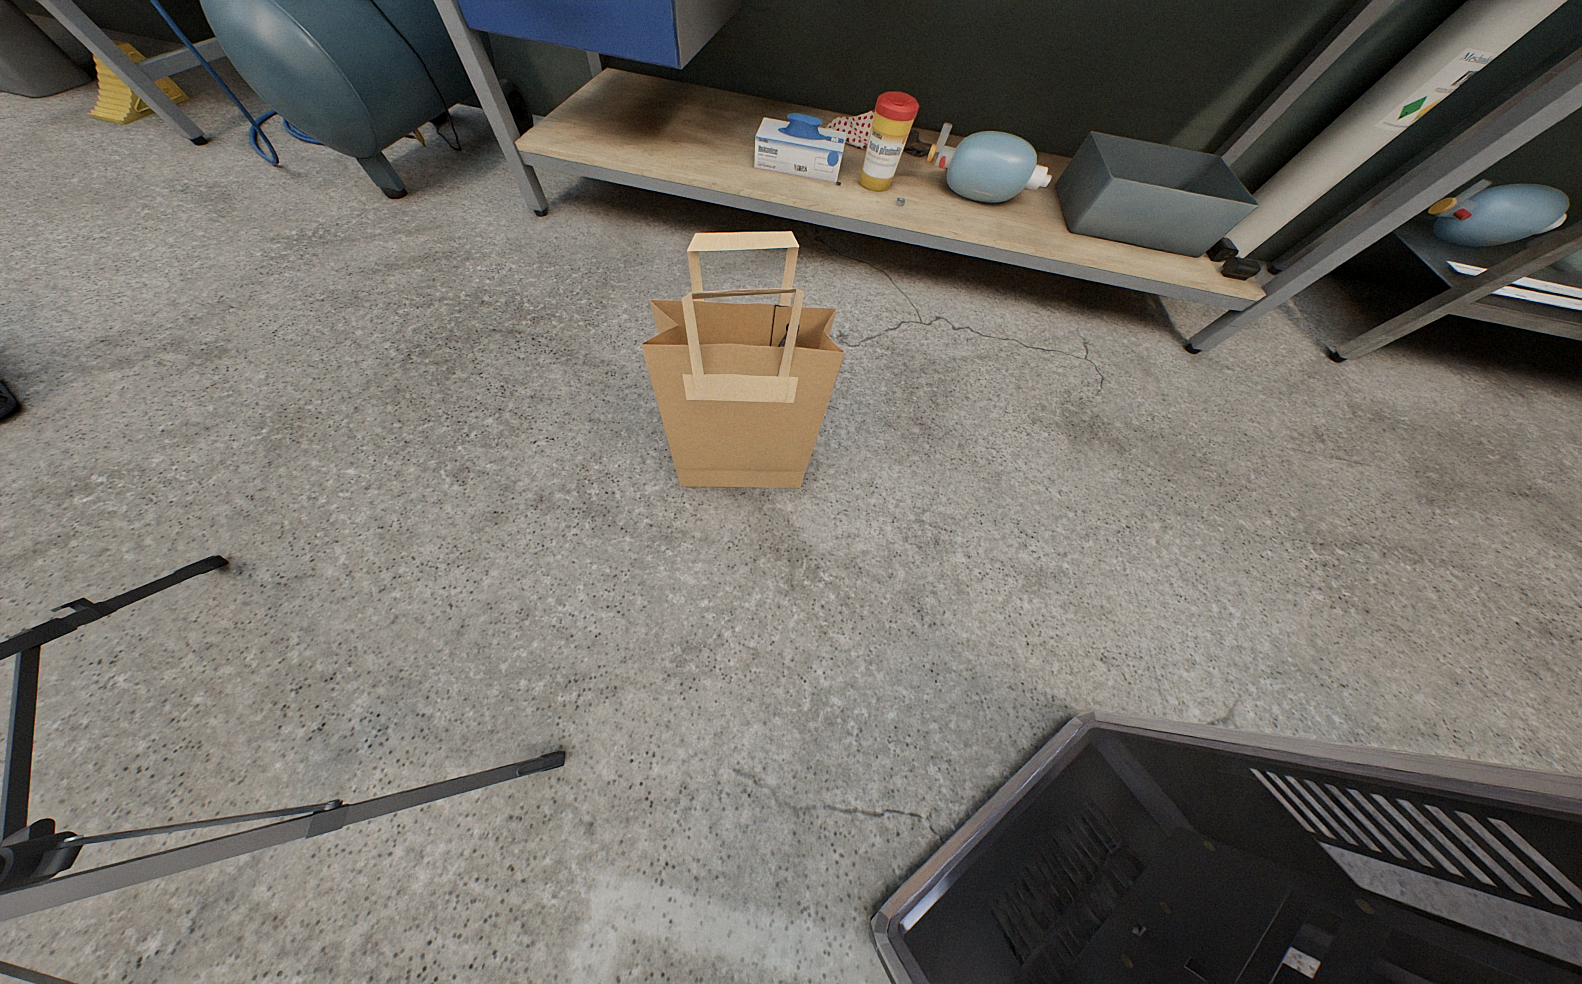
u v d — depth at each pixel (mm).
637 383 840
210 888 439
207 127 1193
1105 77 1028
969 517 745
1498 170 1020
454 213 1081
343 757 502
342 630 571
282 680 537
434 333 863
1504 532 830
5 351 755
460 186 1147
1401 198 703
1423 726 626
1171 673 635
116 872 271
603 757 524
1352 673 658
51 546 595
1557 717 650
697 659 590
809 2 1027
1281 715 617
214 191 1044
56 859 323
